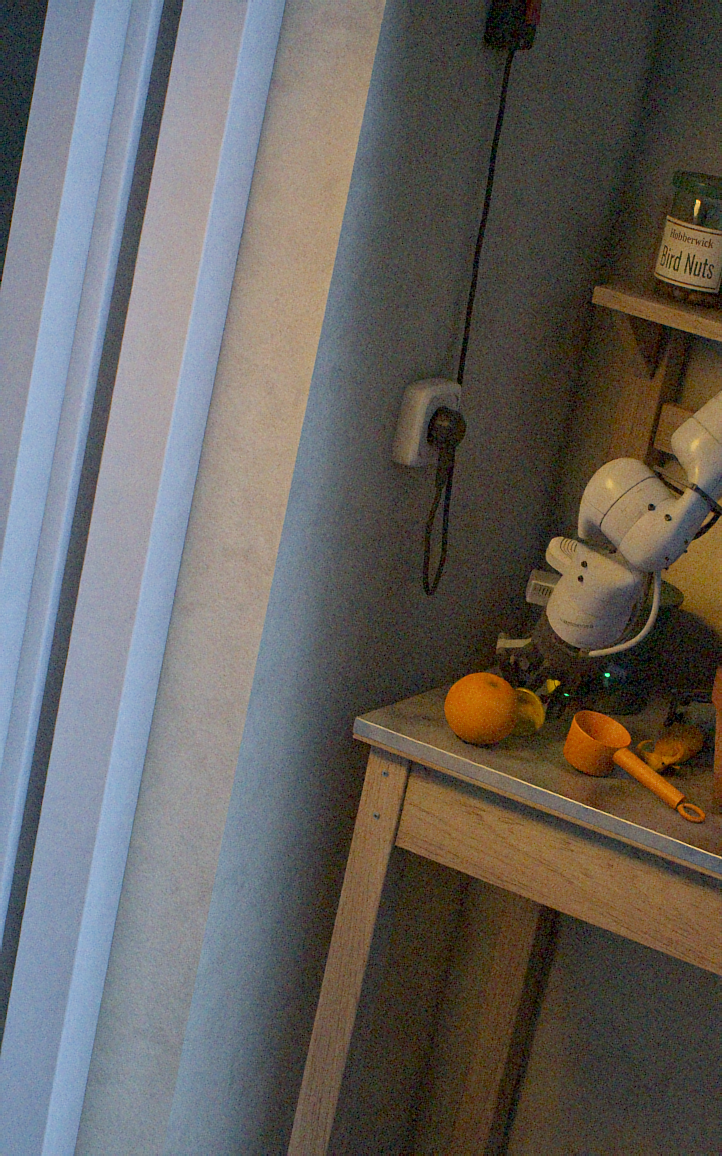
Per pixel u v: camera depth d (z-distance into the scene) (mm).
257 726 2825
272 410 2725
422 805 2879
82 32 2607
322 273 2674
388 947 2971
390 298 2779
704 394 3140
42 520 2790
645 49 3080
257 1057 3056
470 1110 3382
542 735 2932
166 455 2719
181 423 2722
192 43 2627
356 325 2739
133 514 2746
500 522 3147
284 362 2710
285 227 2684
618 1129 3349
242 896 2911
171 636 2824
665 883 2768
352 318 2729
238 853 2875
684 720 2986
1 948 2992
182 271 2674
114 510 2756
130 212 2761
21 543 2771
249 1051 3036
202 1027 2927
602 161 3078
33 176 2659
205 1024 2931
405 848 2898
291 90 2656
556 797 2778
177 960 2889
